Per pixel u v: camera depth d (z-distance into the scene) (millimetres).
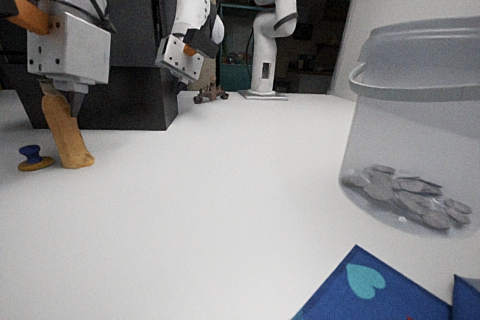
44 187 240
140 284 146
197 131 443
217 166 309
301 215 222
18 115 487
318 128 512
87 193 235
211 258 169
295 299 142
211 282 150
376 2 766
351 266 167
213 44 437
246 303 139
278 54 3305
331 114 660
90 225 192
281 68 3422
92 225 192
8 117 469
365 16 821
